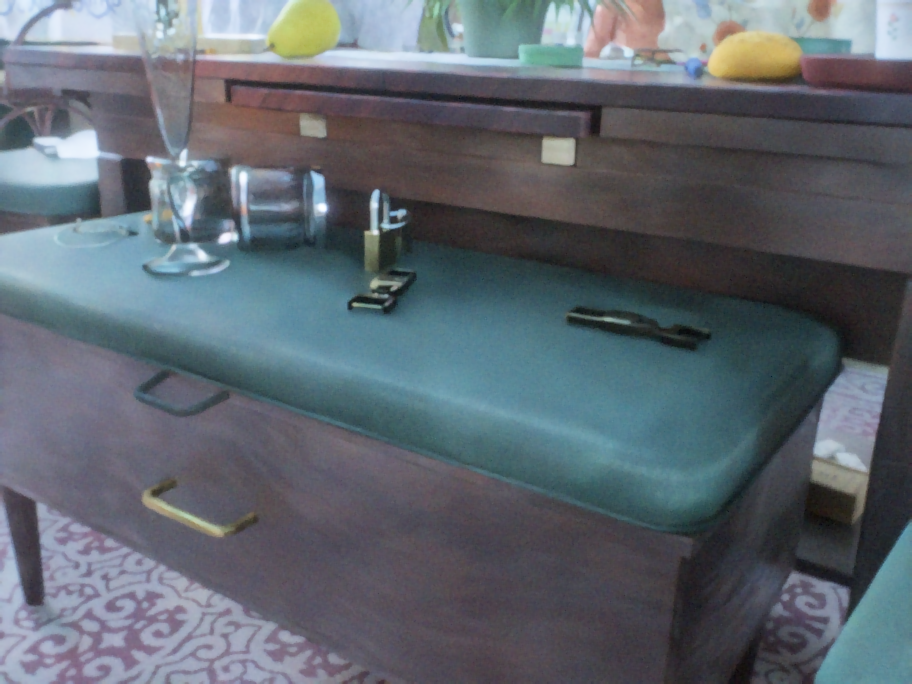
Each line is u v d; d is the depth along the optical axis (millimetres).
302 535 674
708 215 701
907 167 614
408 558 616
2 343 853
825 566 826
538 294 747
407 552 615
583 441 504
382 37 1955
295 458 655
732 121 638
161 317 695
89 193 1275
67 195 1245
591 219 758
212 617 1002
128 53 982
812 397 652
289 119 922
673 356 615
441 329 656
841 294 756
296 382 615
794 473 720
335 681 909
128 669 918
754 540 645
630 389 557
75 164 1371
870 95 581
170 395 722
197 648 952
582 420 519
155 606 1019
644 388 560
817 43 805
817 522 900
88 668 918
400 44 1967
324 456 637
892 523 683
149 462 765
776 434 575
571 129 706
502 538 563
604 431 508
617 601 526
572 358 604
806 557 838
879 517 688
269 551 703
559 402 541
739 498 515
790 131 618
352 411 592
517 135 777
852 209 640
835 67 615
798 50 699
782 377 601
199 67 922
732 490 508
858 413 1599
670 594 504
